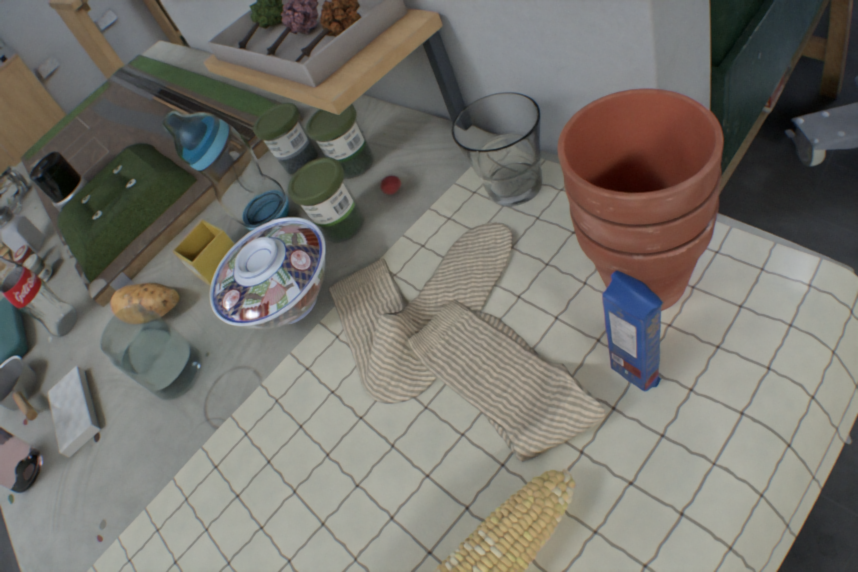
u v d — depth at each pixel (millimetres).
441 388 475
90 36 2032
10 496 562
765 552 334
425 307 527
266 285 525
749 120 638
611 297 347
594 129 398
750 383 381
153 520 482
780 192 1395
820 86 1571
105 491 523
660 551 335
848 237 1239
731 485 344
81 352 678
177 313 656
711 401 386
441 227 594
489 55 572
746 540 331
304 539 427
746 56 550
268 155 806
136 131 993
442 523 401
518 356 460
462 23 562
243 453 498
